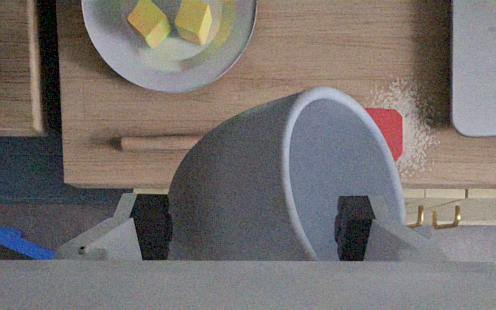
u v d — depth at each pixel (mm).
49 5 478
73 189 1002
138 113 437
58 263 109
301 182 212
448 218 1131
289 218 131
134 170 443
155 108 437
